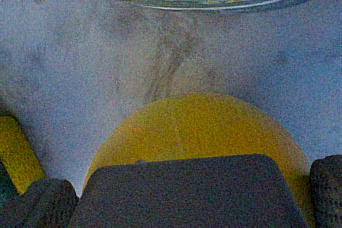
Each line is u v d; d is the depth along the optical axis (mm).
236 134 143
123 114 226
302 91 197
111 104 227
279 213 57
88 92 230
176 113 149
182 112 149
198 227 56
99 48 224
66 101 235
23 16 234
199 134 141
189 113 148
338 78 192
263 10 177
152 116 152
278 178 67
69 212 147
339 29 189
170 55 213
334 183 126
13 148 232
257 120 151
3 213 124
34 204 127
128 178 71
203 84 210
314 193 147
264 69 200
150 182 69
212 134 141
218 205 60
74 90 232
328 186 132
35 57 236
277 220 56
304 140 200
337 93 193
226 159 74
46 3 229
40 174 240
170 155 139
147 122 151
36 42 235
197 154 137
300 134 200
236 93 206
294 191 143
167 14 211
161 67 215
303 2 178
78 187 240
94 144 233
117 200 64
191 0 127
